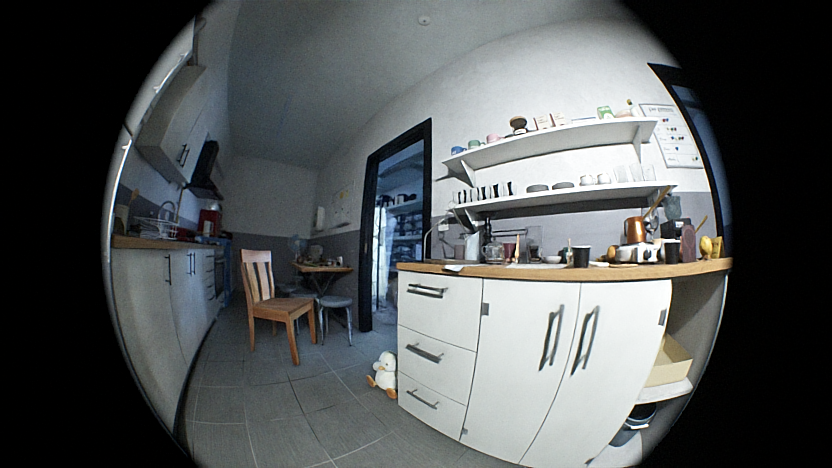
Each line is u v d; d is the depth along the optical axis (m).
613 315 0.254
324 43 0.947
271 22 0.456
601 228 0.584
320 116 2.083
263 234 3.017
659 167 0.304
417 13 0.745
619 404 0.145
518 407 0.367
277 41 0.711
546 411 0.302
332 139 2.713
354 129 2.505
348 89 1.666
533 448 0.267
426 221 1.342
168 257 0.353
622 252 0.329
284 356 1.084
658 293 0.164
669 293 0.140
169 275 0.348
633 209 0.455
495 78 0.976
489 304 0.505
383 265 2.630
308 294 1.678
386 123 1.930
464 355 0.536
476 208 0.973
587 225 0.637
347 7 0.601
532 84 0.787
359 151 2.340
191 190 1.073
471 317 0.540
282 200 3.329
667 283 0.145
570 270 0.349
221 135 1.452
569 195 0.618
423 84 1.538
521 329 0.426
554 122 0.639
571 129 0.544
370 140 2.151
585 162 0.631
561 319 0.325
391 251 4.393
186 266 0.598
